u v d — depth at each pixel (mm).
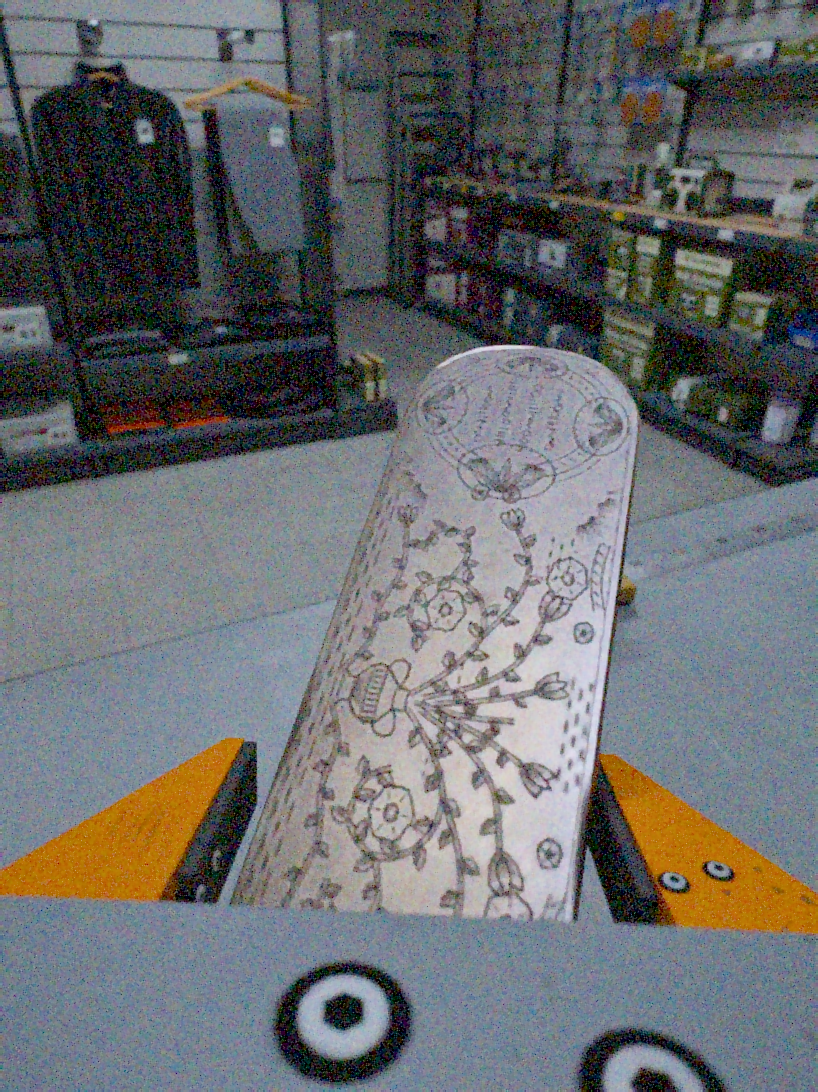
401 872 96
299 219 2795
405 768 103
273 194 2711
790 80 2835
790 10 2781
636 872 87
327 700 110
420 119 5368
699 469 2997
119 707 488
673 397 3265
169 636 2019
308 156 2866
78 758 449
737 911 79
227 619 2088
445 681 110
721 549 670
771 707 492
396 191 5247
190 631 2039
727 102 3108
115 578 2268
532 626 113
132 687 505
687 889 82
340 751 106
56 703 491
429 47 5170
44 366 2977
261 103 2570
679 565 645
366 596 119
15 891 78
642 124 3390
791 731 473
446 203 4730
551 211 4319
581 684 107
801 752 457
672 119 3390
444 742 105
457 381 144
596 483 126
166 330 3097
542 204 3754
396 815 100
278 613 580
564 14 3903
